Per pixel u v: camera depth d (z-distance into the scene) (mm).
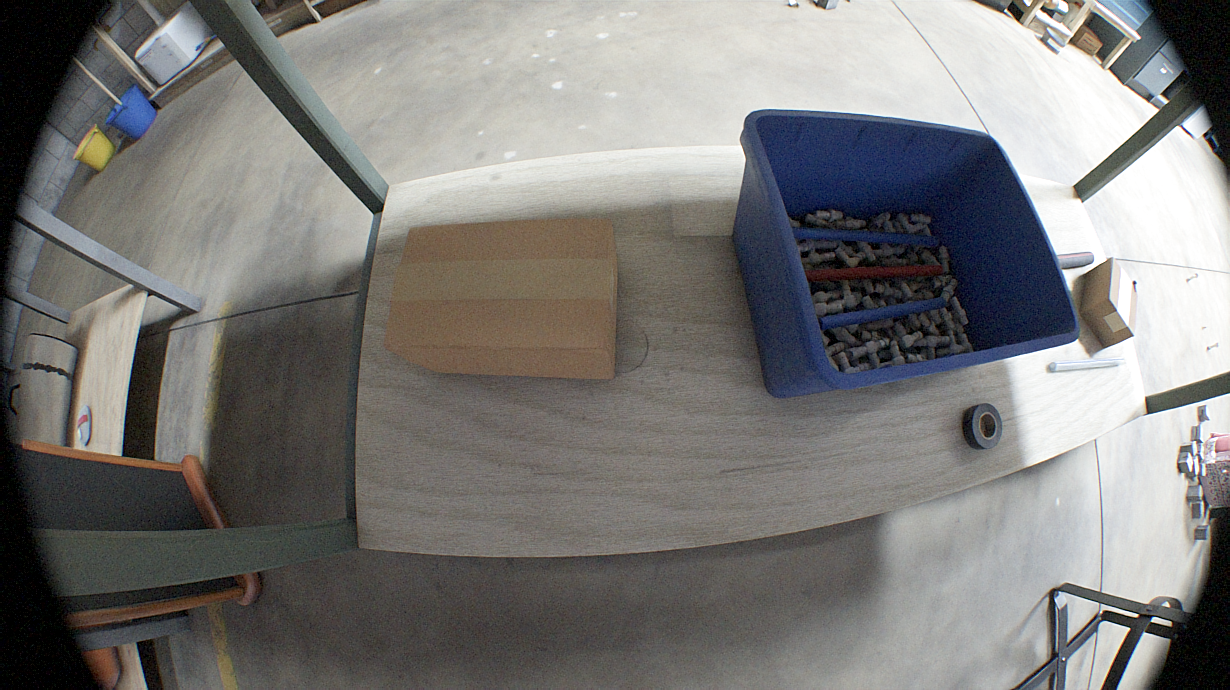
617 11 1086
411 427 537
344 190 910
